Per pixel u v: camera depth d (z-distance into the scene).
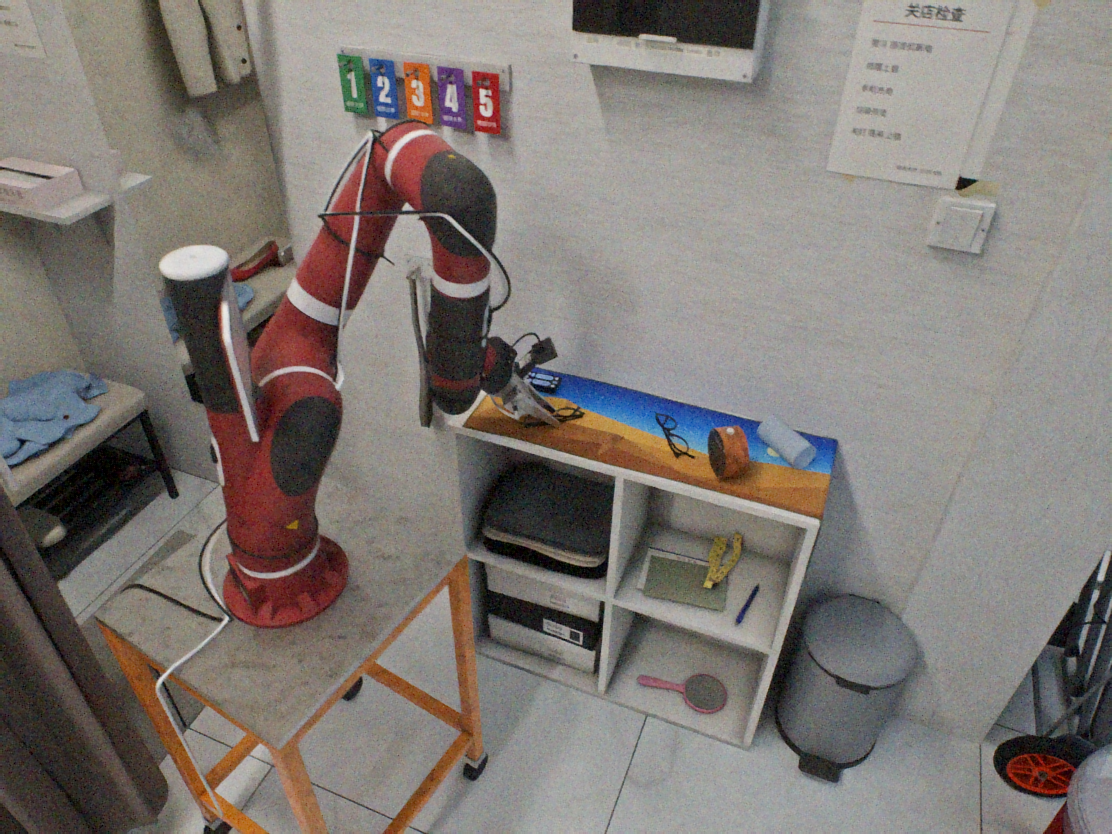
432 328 1.262
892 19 1.218
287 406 1.160
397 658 2.189
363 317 2.016
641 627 2.256
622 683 2.114
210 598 1.348
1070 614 2.137
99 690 1.482
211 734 2.007
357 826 1.832
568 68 1.454
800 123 1.358
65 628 1.376
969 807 1.878
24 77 1.984
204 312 1.008
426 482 2.301
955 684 1.915
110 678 2.123
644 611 1.822
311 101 1.705
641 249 1.610
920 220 1.374
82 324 2.501
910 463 1.658
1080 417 1.426
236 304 1.156
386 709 2.067
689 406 1.766
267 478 1.160
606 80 1.441
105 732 1.490
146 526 2.570
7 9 1.874
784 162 1.405
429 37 1.521
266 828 1.826
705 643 2.216
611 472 1.609
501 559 1.931
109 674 2.132
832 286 1.503
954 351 1.485
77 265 2.338
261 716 1.177
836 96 1.312
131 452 2.642
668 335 1.703
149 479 2.745
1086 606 2.072
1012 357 1.447
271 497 1.172
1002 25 1.170
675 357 1.729
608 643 1.945
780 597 1.847
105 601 2.324
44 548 2.491
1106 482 1.476
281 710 1.185
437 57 1.526
